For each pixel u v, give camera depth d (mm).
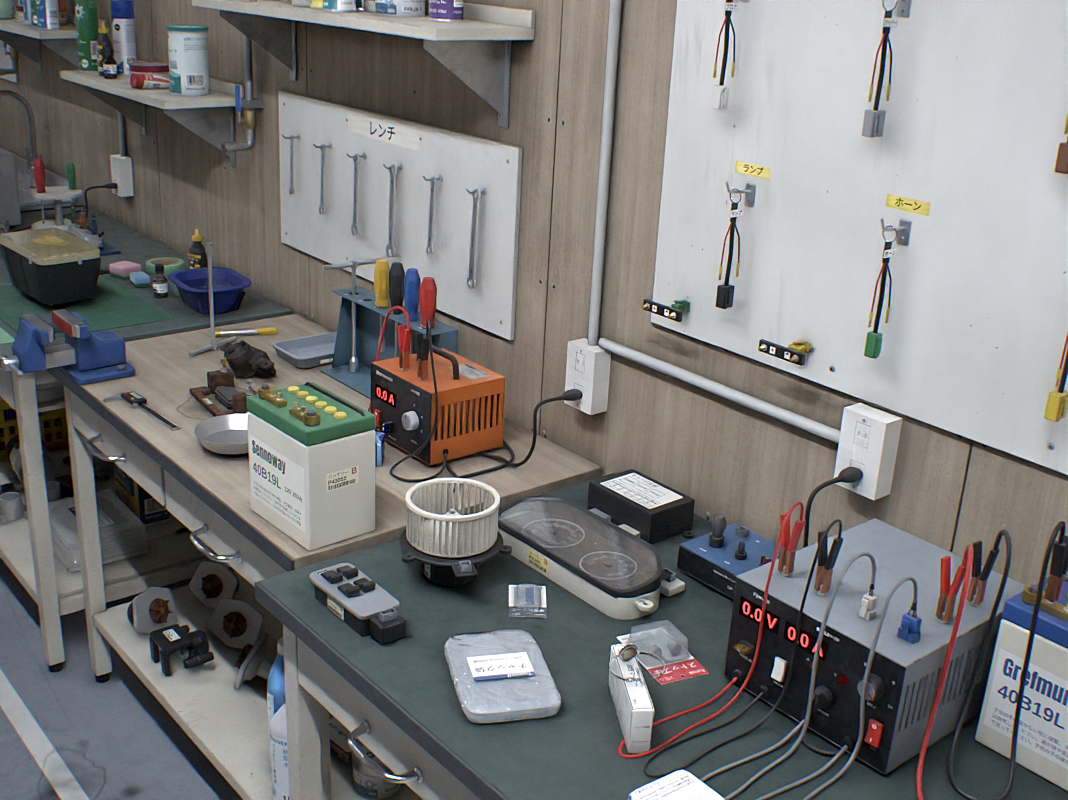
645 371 2132
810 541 1909
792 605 1492
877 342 1679
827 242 1761
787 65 1756
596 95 2096
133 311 3024
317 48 2782
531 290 2337
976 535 1671
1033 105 1478
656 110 1992
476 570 1815
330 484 1883
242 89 3089
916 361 1681
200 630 2745
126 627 2852
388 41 2554
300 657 1800
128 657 2742
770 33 1768
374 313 2649
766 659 1543
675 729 1507
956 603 1515
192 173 3437
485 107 2341
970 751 1489
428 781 1566
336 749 2441
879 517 1796
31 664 3030
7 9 4018
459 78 2209
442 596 1788
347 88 2714
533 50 2201
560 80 2160
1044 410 1544
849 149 1701
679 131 1945
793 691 1517
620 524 2016
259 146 3091
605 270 2163
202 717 2541
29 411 2759
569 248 2228
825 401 1834
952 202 1591
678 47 1913
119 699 2914
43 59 4244
